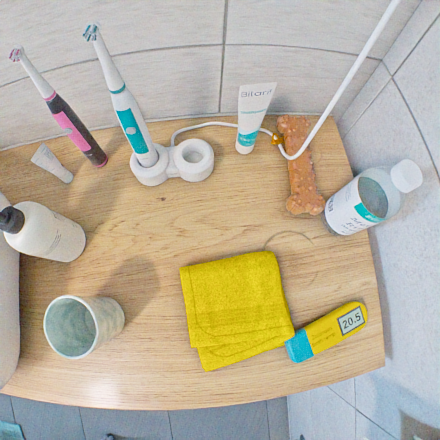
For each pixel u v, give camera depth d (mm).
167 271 342
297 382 304
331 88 366
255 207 374
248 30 256
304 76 340
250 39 270
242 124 328
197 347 299
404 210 309
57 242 272
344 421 455
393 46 260
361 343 322
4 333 233
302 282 346
